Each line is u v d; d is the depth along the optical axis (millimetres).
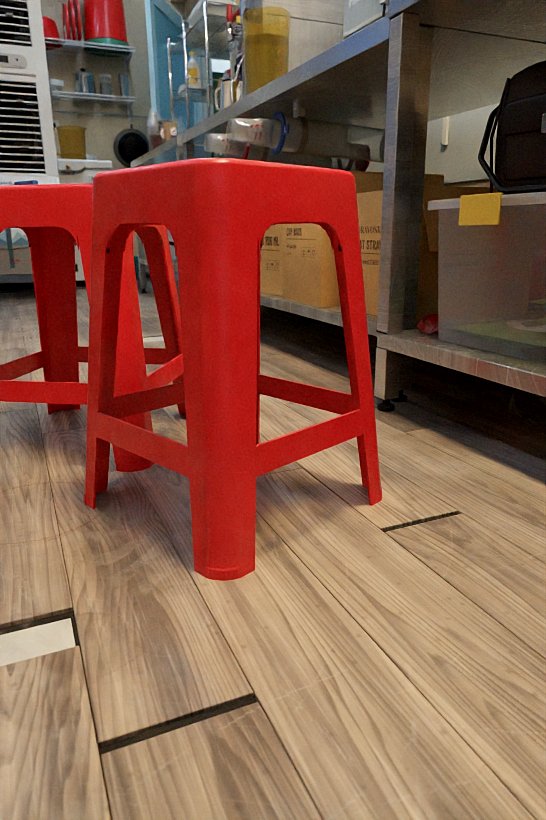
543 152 985
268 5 2312
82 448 1083
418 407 1318
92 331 781
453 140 2215
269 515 821
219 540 661
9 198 913
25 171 3517
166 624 595
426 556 714
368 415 816
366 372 801
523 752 445
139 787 420
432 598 633
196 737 461
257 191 625
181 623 596
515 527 782
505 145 1059
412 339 1174
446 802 407
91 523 802
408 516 815
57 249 1193
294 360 1808
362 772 430
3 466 1002
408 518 809
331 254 1652
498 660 541
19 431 1179
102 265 743
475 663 537
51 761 441
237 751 448
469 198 991
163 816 399
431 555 716
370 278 1506
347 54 1354
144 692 507
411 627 587
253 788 418
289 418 1247
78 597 639
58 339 1261
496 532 770
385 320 1229
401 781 423
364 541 750
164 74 4251
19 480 944
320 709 487
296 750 448
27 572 688
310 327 2430
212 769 433
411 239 1252
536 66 1000
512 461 1005
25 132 3367
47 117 3388
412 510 832
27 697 502
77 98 4727
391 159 1143
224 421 638
